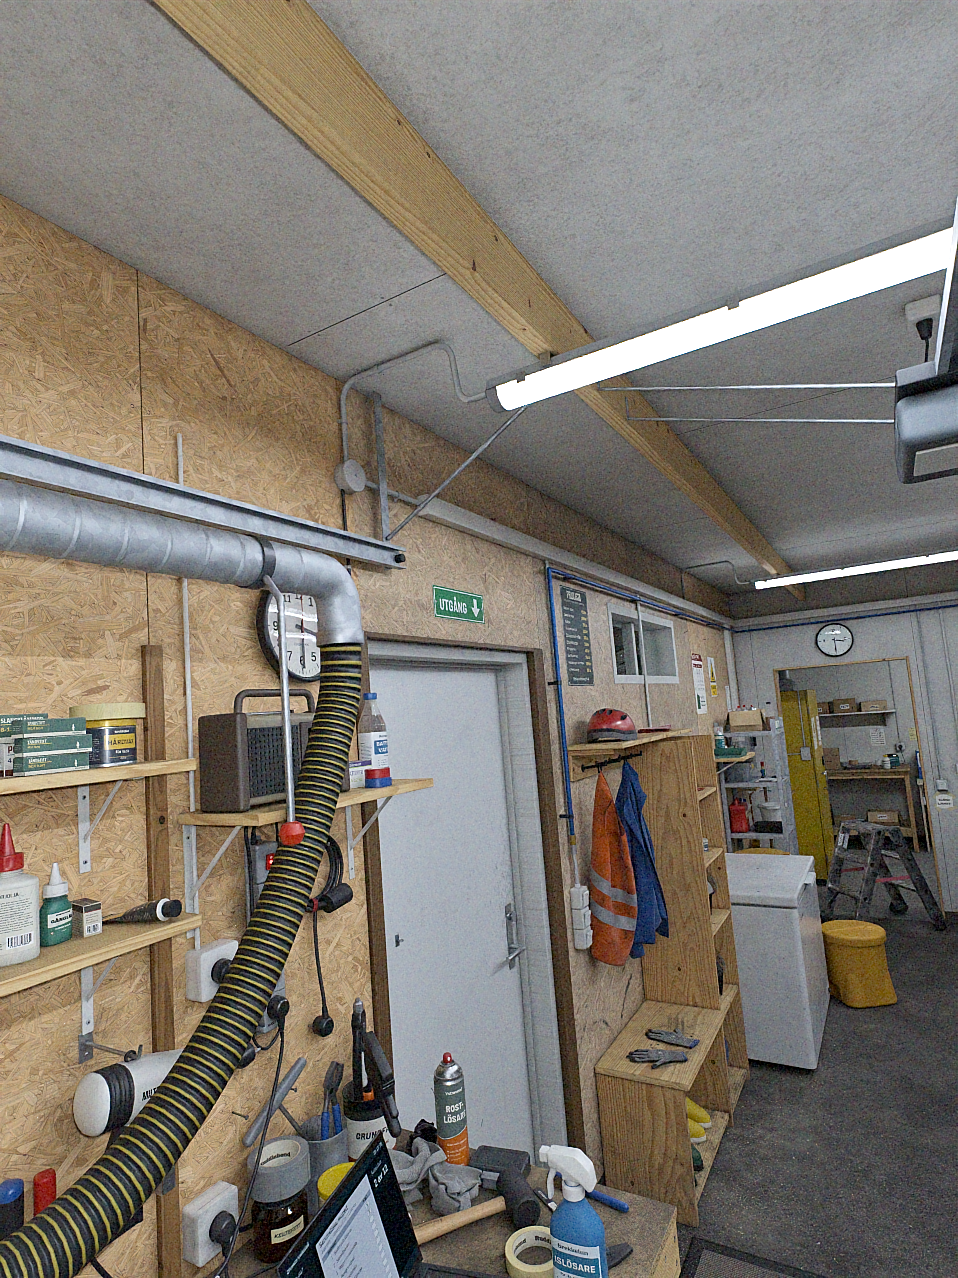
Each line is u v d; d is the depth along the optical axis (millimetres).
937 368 1244
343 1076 1551
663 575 4406
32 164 1079
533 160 1145
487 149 1116
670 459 2255
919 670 5461
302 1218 1260
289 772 1048
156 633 1280
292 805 1045
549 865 2547
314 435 1717
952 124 1141
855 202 1305
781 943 3438
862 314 1700
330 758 1182
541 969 2501
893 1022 3836
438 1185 1335
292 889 1077
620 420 1860
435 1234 1242
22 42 893
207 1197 1218
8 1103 992
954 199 1319
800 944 3407
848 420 1604
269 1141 1329
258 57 784
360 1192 1118
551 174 1178
